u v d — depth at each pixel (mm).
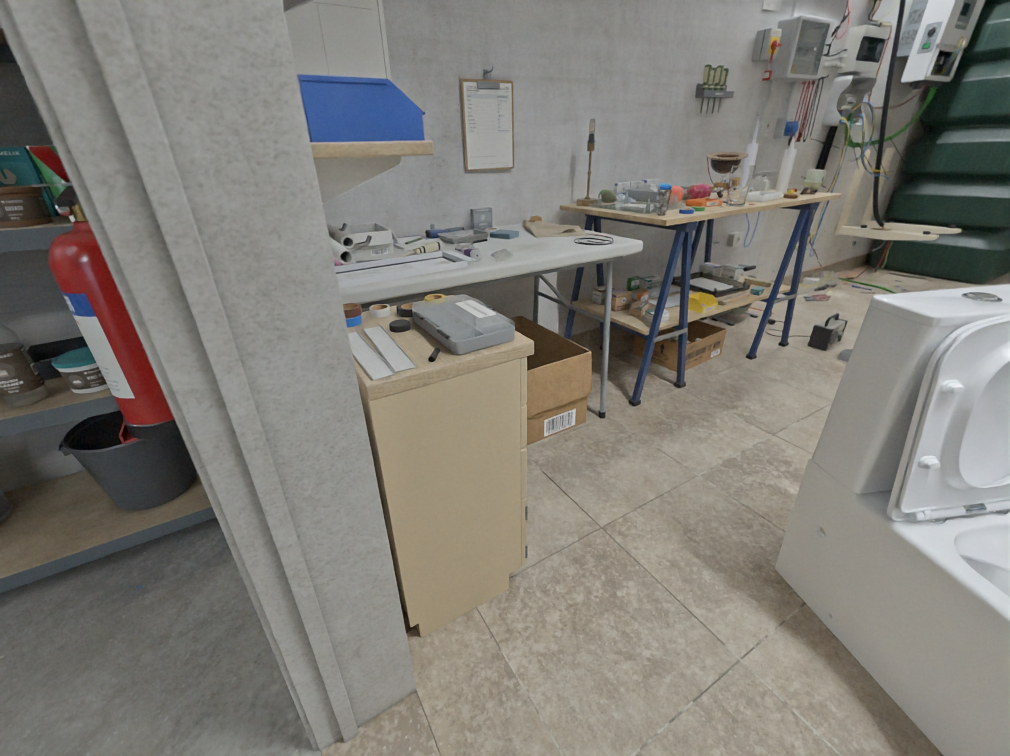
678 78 2174
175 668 1016
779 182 2203
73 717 937
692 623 1074
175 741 892
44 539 1241
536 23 1726
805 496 1057
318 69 1427
